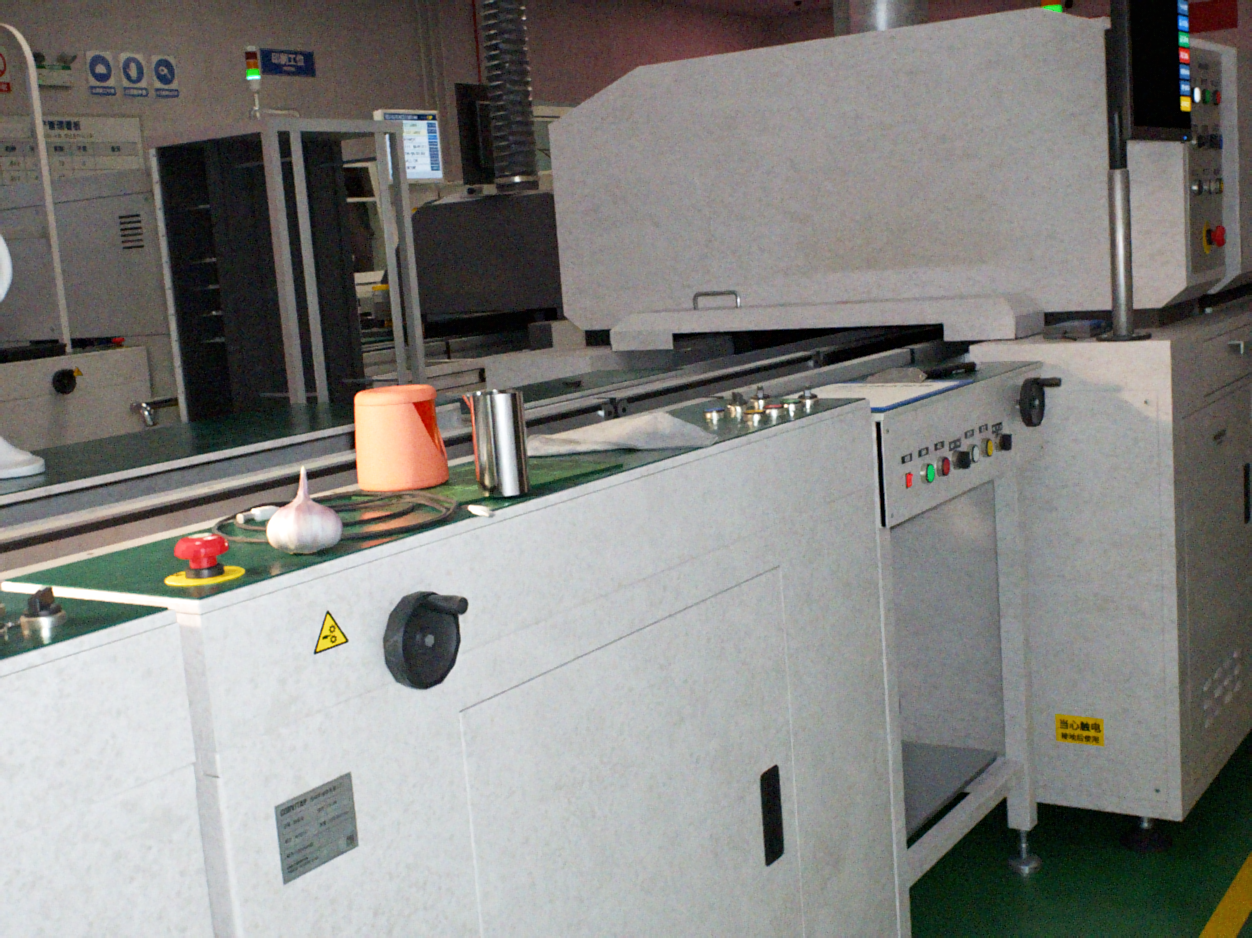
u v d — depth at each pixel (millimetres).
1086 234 2822
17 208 5492
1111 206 2576
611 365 3231
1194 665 2698
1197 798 2734
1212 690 2808
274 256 2777
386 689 1296
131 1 9393
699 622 1710
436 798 1351
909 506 2180
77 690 1044
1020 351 2669
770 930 1859
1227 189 2997
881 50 2978
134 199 5145
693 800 1707
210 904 1144
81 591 1204
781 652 1869
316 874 1232
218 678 1146
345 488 1621
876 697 2094
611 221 3380
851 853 2039
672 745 1669
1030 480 2698
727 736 1765
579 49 13214
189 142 2851
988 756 2686
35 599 1070
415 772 1328
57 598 1171
